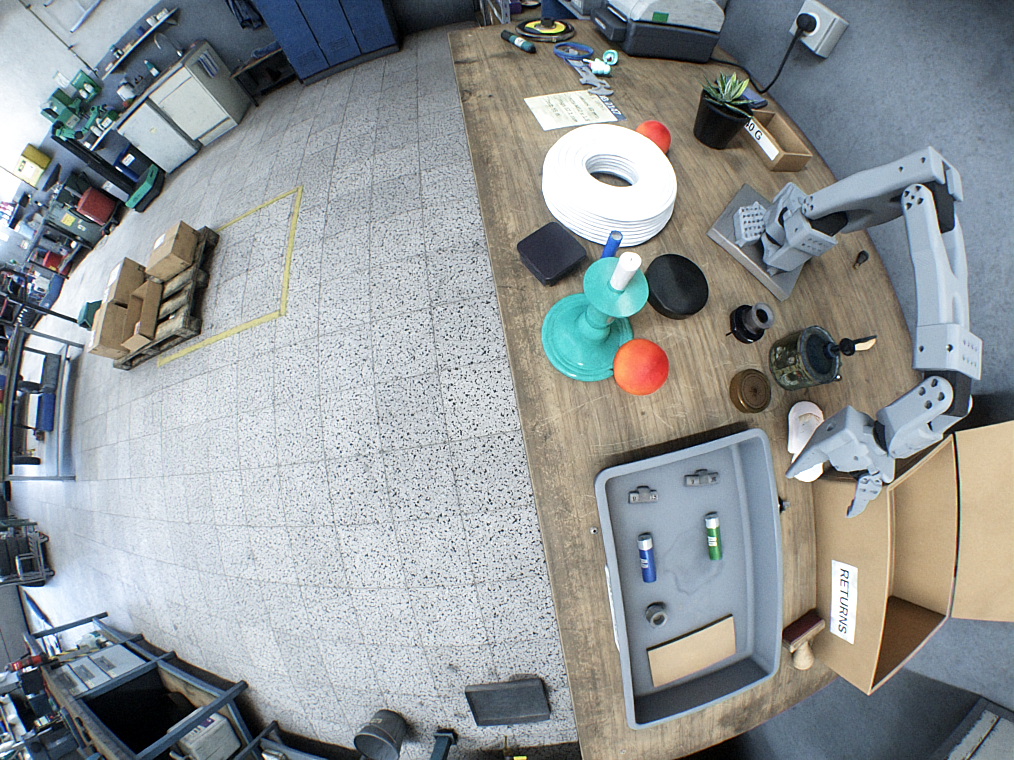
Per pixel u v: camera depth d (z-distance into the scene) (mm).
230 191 1642
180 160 1832
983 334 152
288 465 1208
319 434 1225
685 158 366
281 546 1136
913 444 109
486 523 1116
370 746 791
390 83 1718
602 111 390
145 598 1083
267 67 1614
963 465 140
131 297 1231
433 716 941
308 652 1024
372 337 1292
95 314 1097
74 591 1077
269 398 1276
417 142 1524
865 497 147
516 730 909
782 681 217
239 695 950
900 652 124
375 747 797
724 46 450
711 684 213
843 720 269
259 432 1248
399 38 1865
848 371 290
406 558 1105
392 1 1559
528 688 956
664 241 340
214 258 1508
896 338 290
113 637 842
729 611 248
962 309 76
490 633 1025
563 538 286
